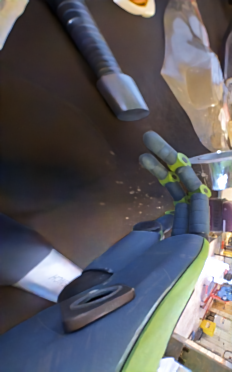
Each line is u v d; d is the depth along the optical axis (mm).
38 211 77
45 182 77
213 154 212
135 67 109
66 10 64
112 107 92
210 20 187
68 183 87
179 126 174
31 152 71
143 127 127
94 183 100
